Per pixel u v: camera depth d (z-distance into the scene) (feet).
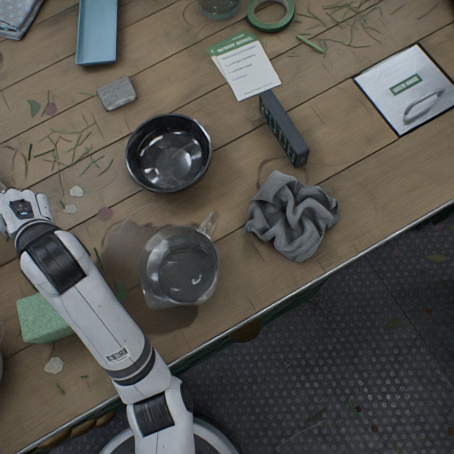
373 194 2.648
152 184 2.722
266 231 2.580
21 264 1.673
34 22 3.292
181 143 2.825
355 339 5.194
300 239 2.515
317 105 2.869
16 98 3.090
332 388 5.049
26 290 2.645
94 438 5.098
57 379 2.467
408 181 2.655
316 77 2.936
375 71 2.916
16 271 2.688
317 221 2.562
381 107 2.829
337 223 2.611
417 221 2.577
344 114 2.832
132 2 3.272
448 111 2.820
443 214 4.880
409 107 2.723
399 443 4.819
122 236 2.700
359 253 2.567
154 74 3.054
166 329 2.502
